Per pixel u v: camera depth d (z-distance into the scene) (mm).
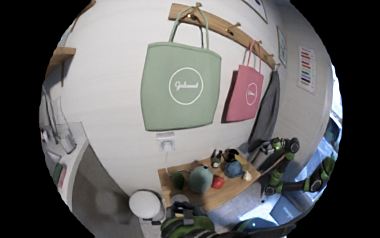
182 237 51
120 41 195
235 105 419
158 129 318
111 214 178
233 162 476
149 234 320
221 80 419
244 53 395
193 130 483
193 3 196
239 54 388
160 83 260
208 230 61
